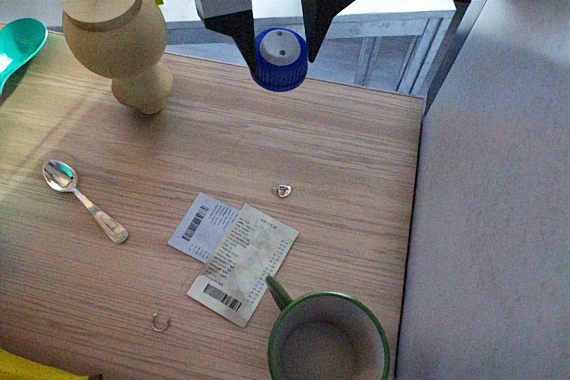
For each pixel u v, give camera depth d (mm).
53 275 401
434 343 280
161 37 380
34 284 398
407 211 427
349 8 677
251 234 416
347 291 392
